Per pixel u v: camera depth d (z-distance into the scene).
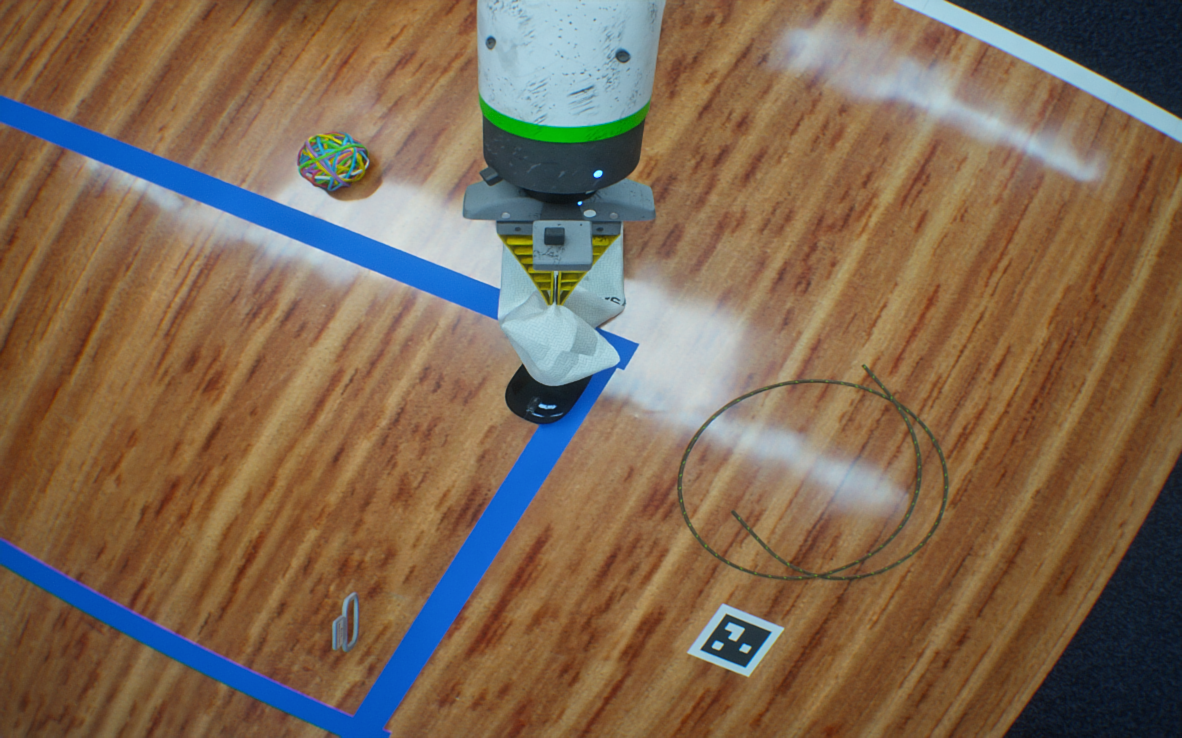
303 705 0.906
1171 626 1.603
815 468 0.916
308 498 0.915
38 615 0.910
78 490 0.915
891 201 0.926
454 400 0.919
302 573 0.912
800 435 0.917
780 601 0.911
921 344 0.920
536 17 0.511
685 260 0.924
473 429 0.918
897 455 0.916
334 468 0.916
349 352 0.921
